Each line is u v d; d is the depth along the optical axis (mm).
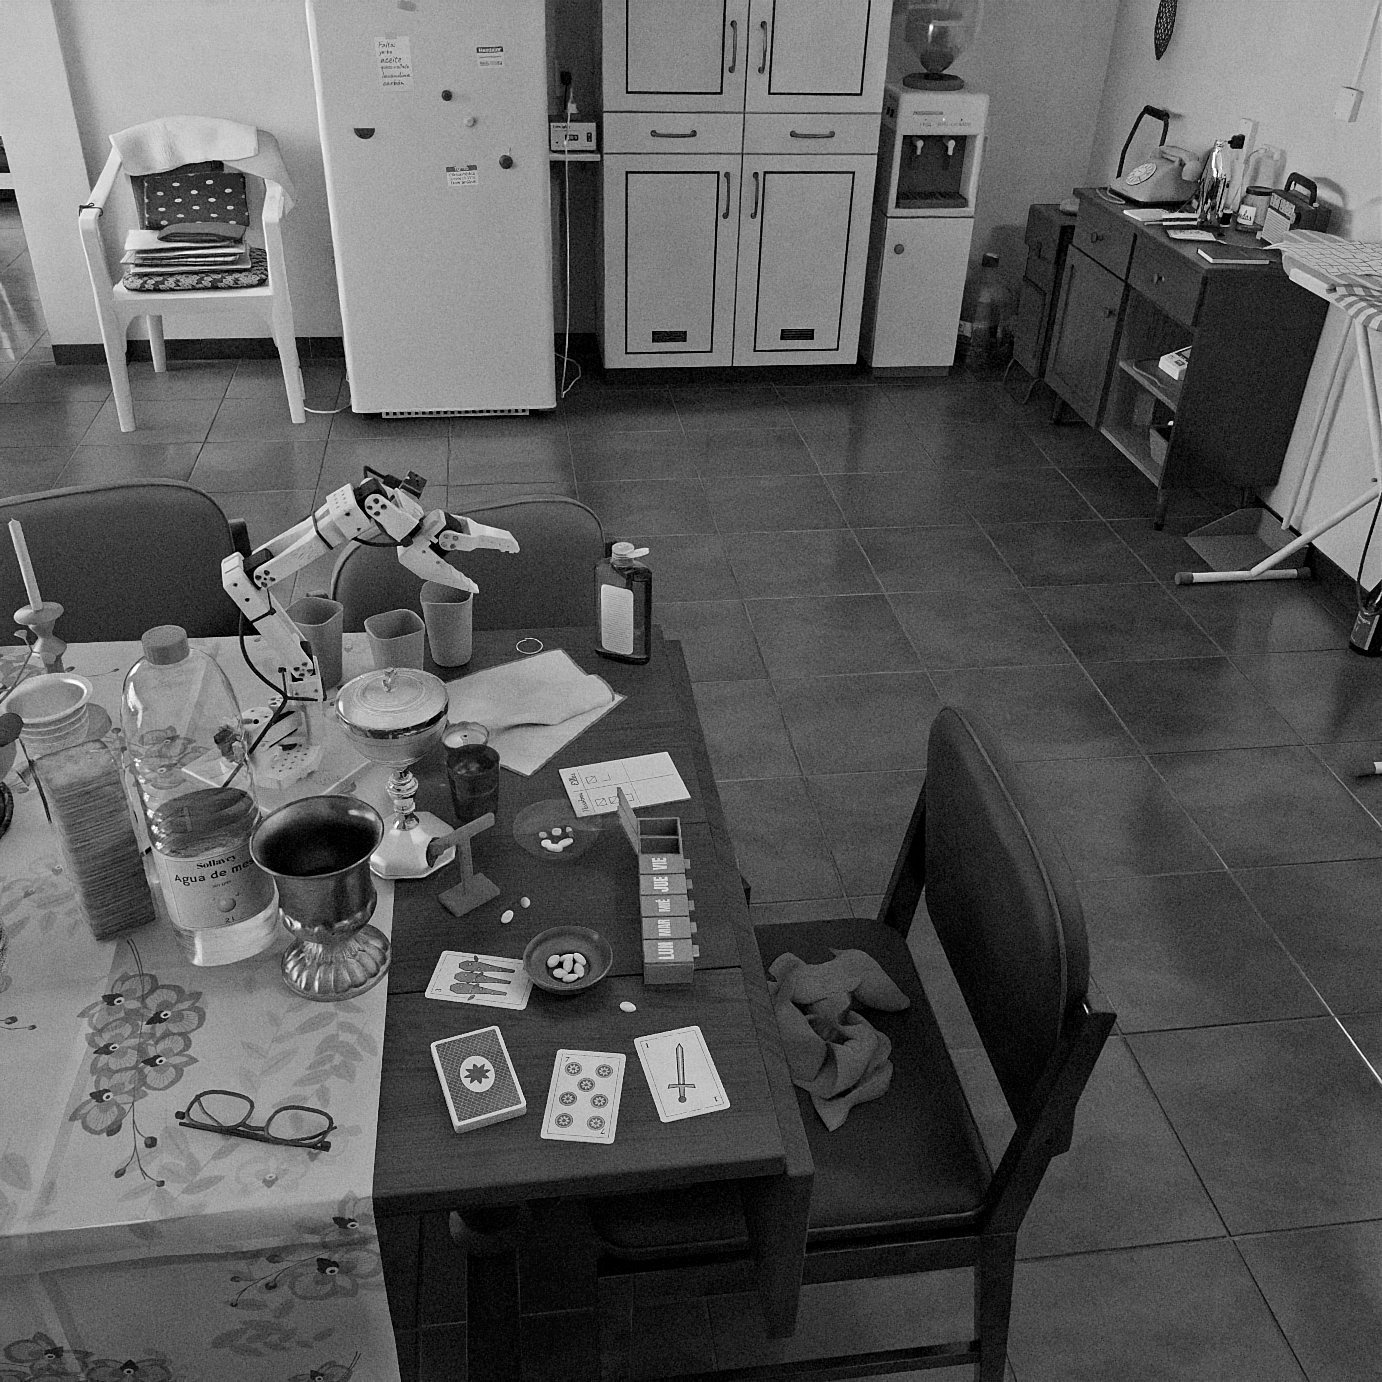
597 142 4379
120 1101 1107
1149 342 3928
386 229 3966
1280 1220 1911
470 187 3934
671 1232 1360
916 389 4733
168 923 1286
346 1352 1139
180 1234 1021
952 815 1455
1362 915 2464
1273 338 3510
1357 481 3408
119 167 4225
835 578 3516
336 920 1168
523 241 4040
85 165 4358
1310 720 3010
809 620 3325
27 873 1340
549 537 1919
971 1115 1507
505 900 1328
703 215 4338
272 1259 1052
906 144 4483
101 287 3982
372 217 3942
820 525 3783
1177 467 3686
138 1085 1122
